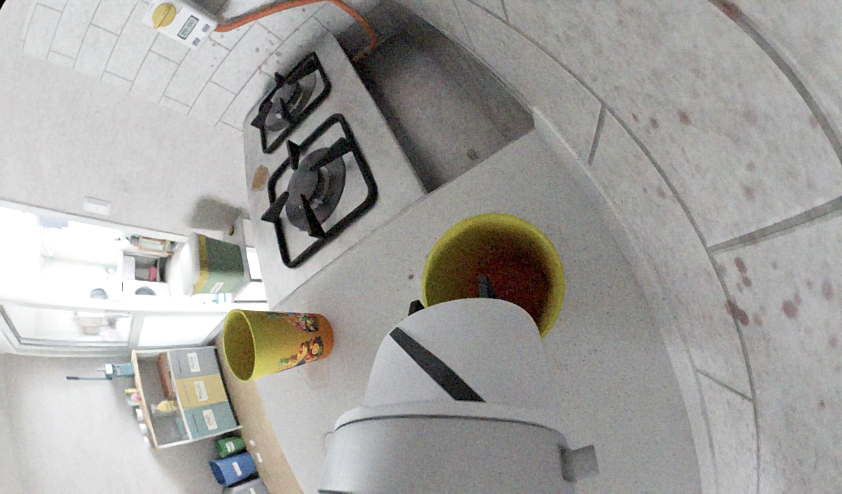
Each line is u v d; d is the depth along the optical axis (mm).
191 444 1520
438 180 507
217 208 893
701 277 106
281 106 473
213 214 905
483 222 159
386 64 610
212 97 519
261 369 235
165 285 2857
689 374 145
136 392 1158
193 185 733
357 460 50
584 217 237
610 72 96
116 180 488
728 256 76
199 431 1445
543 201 256
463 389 58
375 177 388
